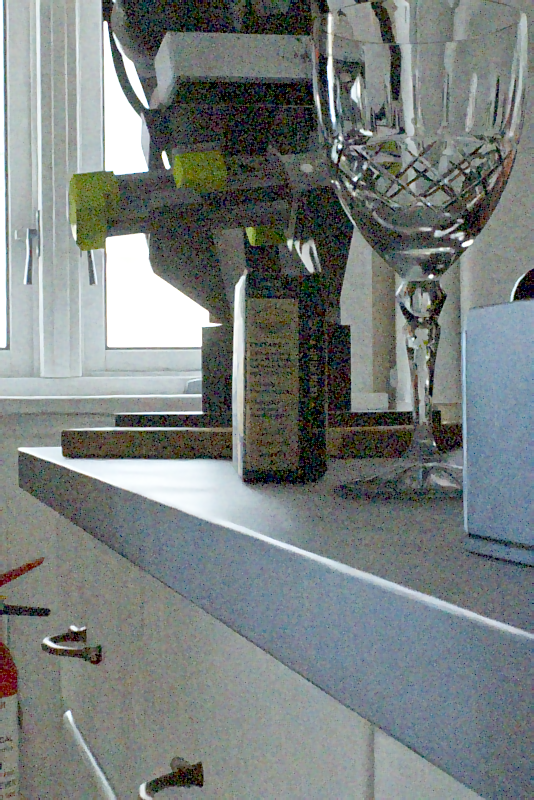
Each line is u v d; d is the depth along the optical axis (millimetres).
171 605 696
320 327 639
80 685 1043
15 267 2488
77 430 952
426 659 272
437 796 356
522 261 2353
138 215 762
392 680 291
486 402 334
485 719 245
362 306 2463
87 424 2349
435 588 283
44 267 2443
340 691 325
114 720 882
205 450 924
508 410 323
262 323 636
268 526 424
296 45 717
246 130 735
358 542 374
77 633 1007
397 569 315
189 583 491
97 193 722
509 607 256
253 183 748
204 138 750
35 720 2352
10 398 2313
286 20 999
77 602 1055
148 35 756
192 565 486
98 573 944
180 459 904
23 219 2492
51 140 2447
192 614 647
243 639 552
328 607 334
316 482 642
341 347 1012
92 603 975
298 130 989
